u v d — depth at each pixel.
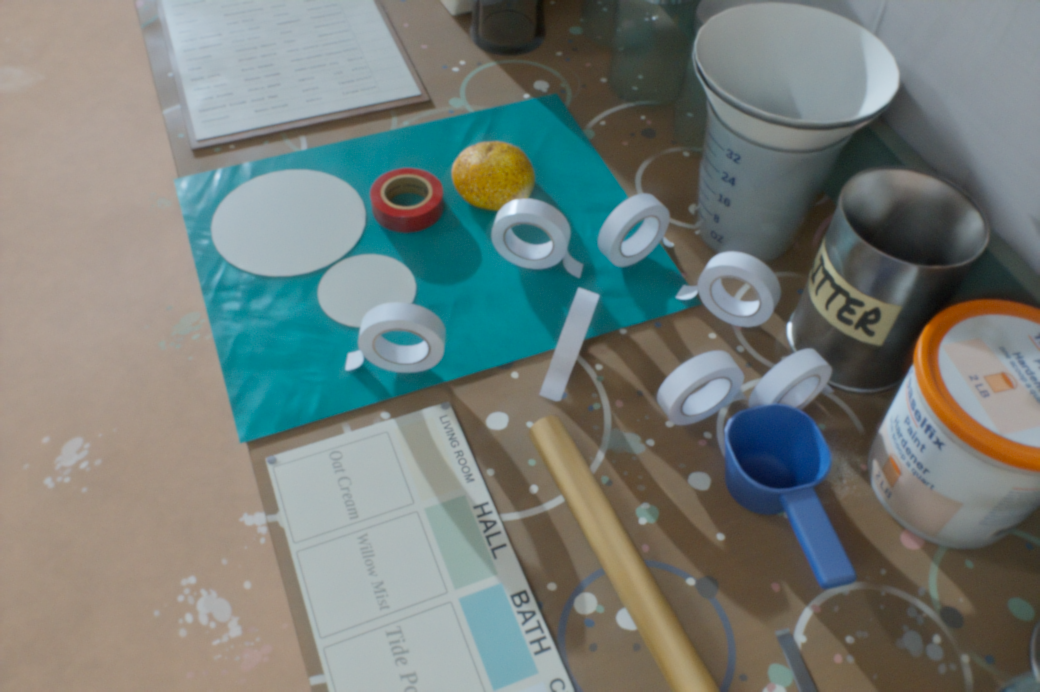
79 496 1.524
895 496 0.615
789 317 0.739
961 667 0.565
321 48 0.939
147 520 1.502
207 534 1.491
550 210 0.719
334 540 0.598
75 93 2.193
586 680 0.552
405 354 0.684
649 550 0.607
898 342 0.646
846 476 0.648
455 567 0.590
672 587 0.592
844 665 0.563
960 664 0.566
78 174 2.015
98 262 1.854
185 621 1.399
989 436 0.524
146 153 2.066
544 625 0.568
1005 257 0.664
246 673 1.354
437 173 0.829
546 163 0.843
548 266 0.752
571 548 0.606
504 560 0.594
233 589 1.434
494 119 0.880
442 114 0.885
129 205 1.959
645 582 0.558
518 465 0.644
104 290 1.808
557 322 0.725
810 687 0.552
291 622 1.405
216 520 1.507
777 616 0.582
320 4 0.989
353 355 0.694
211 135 0.847
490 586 0.583
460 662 0.552
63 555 1.458
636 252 0.758
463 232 0.783
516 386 0.687
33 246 1.875
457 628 0.565
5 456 1.566
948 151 0.707
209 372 1.693
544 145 0.859
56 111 2.148
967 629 0.580
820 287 0.657
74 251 1.870
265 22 0.965
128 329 1.749
